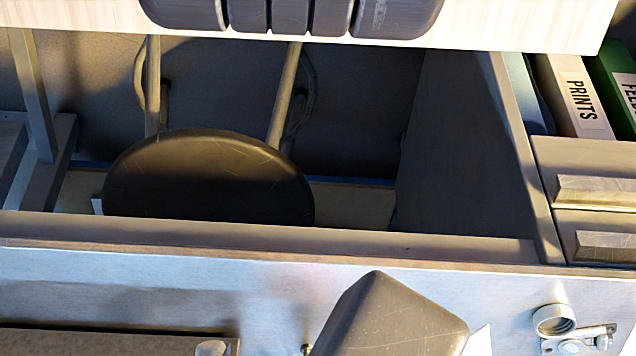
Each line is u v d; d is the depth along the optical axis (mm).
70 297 711
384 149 1729
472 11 653
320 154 1740
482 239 761
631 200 783
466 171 1047
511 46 680
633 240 725
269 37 672
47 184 1476
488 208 932
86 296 710
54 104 1629
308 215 1128
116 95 1611
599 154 849
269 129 1131
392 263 682
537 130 1155
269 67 1558
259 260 672
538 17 657
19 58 1324
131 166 1052
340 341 135
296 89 1600
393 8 214
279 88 1184
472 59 1050
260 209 1118
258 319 739
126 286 699
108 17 657
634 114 1185
